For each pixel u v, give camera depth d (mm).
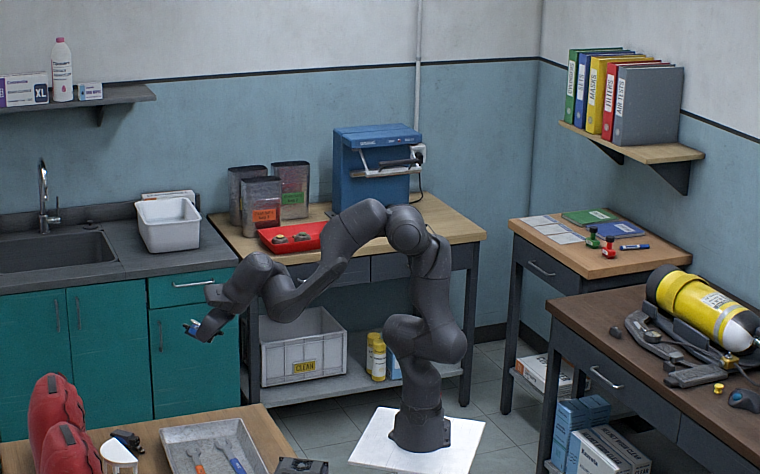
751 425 3229
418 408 3121
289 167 4844
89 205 4744
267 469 2975
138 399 4452
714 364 3569
